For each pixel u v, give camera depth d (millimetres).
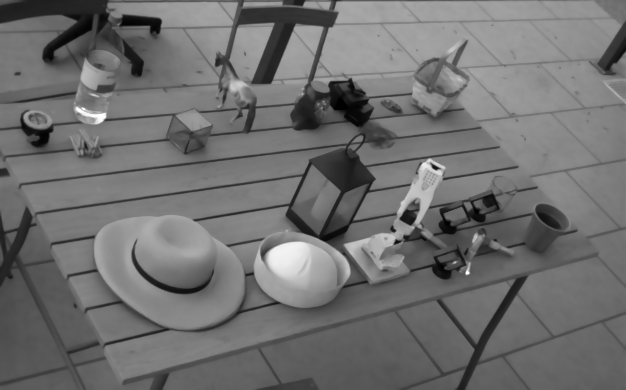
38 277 3058
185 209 2413
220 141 2671
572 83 5517
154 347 2056
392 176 2846
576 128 5126
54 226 2210
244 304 2244
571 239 2942
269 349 3187
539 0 6260
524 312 3814
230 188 2537
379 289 2454
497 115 4922
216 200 2481
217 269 2274
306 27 4880
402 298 2460
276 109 2886
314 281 2287
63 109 2529
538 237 2786
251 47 4546
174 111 2696
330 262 2328
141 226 2296
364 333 3402
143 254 2137
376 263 2490
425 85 3111
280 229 2487
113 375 2885
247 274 2327
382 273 2479
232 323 2187
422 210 2484
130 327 2072
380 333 3431
